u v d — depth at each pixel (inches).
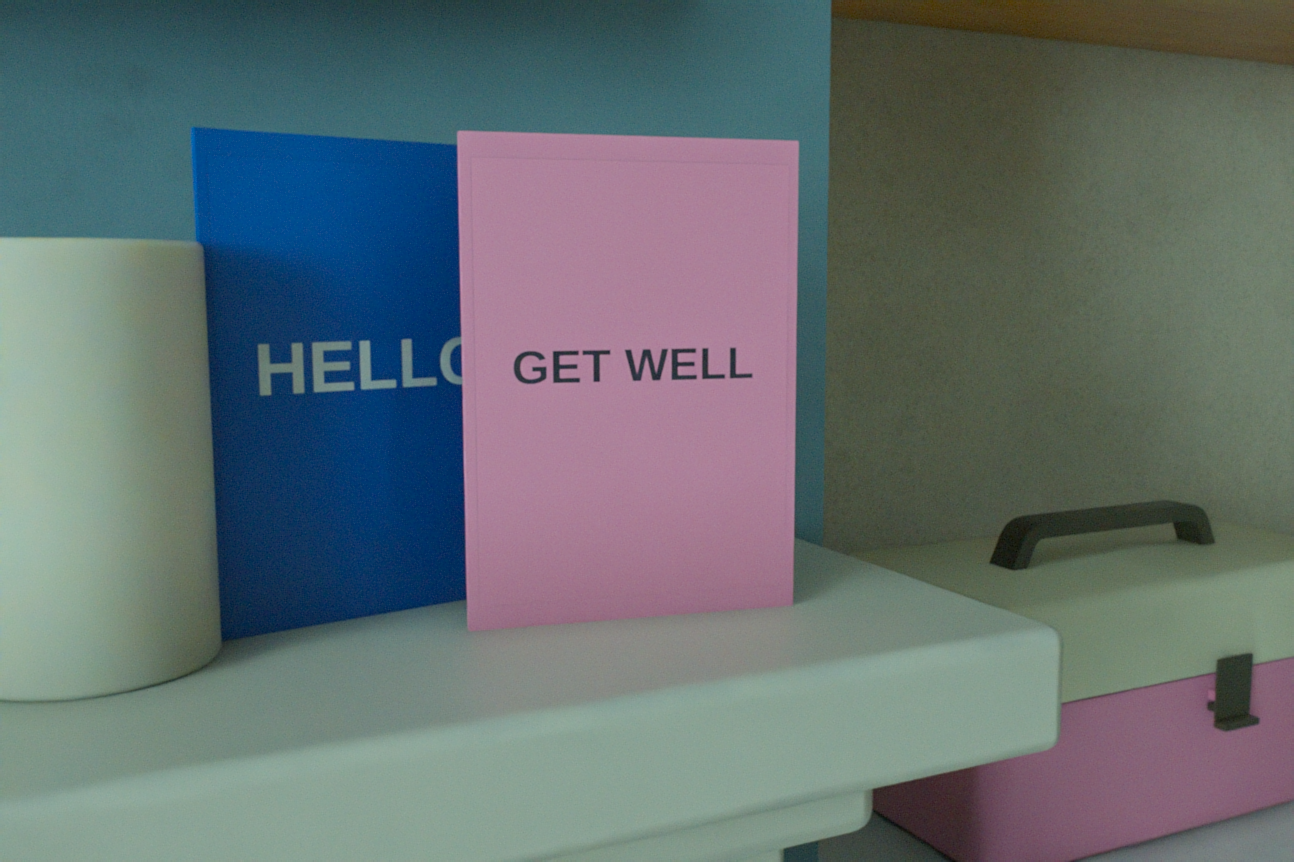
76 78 16.45
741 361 15.34
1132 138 43.20
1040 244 41.90
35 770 10.65
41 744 11.24
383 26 18.12
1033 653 14.69
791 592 15.90
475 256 14.29
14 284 11.81
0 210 16.23
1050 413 42.92
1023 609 27.79
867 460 39.73
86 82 16.51
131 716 11.95
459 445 15.96
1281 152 46.55
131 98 16.77
